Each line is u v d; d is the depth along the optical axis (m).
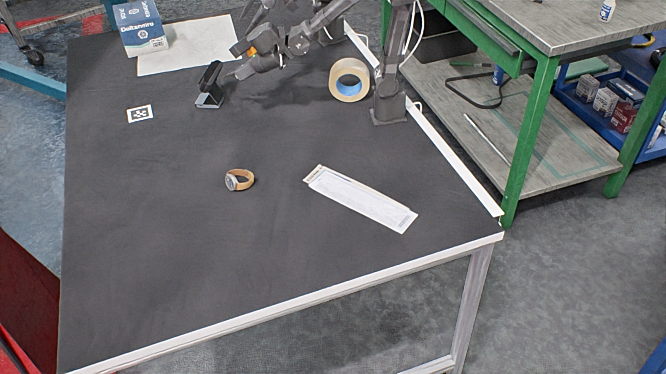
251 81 1.686
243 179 1.350
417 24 3.000
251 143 1.456
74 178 1.385
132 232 1.236
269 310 1.077
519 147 1.957
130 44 1.799
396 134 1.454
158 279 1.133
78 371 0.996
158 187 1.344
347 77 1.676
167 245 1.201
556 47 1.640
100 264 1.171
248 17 2.013
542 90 1.761
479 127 2.426
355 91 1.570
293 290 1.094
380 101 1.448
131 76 1.741
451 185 1.297
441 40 2.799
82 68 1.792
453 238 1.175
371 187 1.306
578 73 2.853
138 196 1.323
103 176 1.385
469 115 2.524
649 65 2.280
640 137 2.119
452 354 1.603
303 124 1.508
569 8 1.810
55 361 1.739
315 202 1.277
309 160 1.392
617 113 2.502
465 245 1.168
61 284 1.137
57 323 1.837
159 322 1.055
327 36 1.819
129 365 1.054
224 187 1.332
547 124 2.444
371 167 1.360
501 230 1.185
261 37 1.307
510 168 2.053
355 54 1.777
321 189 1.308
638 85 2.759
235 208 1.276
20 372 1.526
